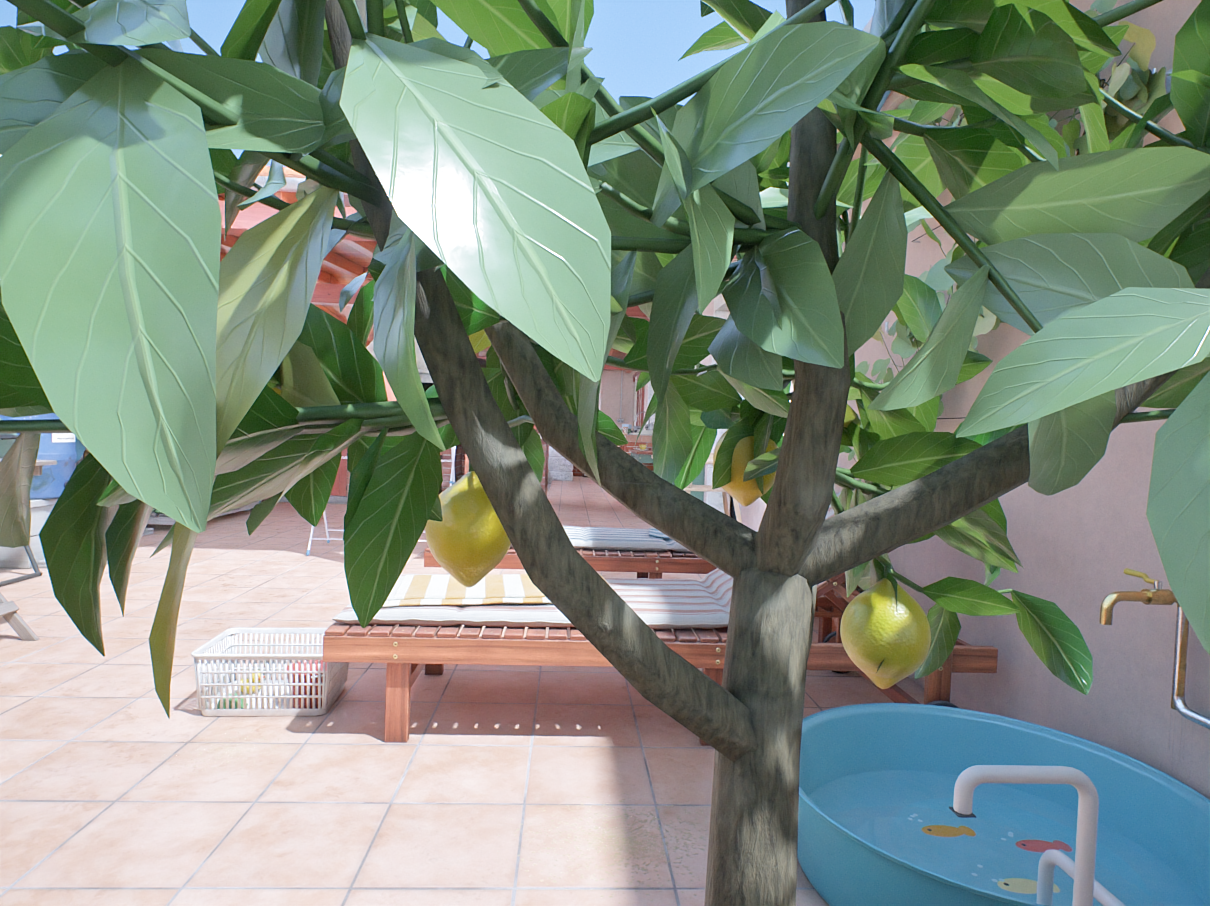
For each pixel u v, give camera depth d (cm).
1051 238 23.4
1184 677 150.7
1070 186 22.9
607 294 13.5
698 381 54.1
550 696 243.5
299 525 629.2
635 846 156.6
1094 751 169.5
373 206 22.1
